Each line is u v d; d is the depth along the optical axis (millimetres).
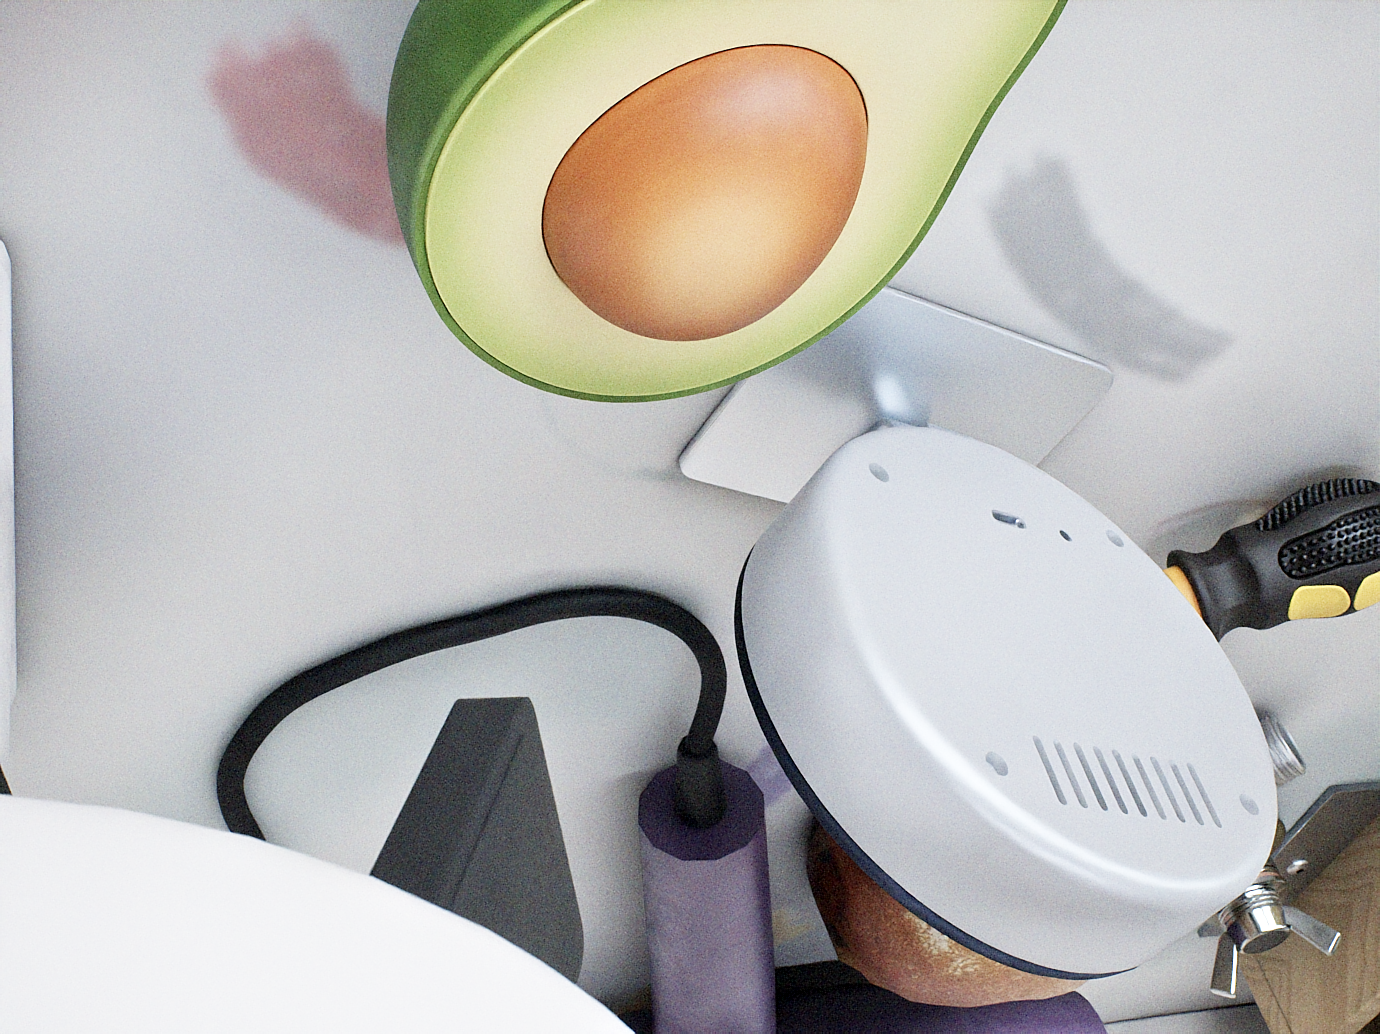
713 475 364
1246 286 364
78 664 364
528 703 97
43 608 348
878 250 262
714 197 226
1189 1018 703
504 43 218
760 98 225
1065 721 297
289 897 66
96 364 303
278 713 384
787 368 344
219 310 300
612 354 265
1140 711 314
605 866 489
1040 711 295
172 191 279
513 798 93
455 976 66
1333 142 337
